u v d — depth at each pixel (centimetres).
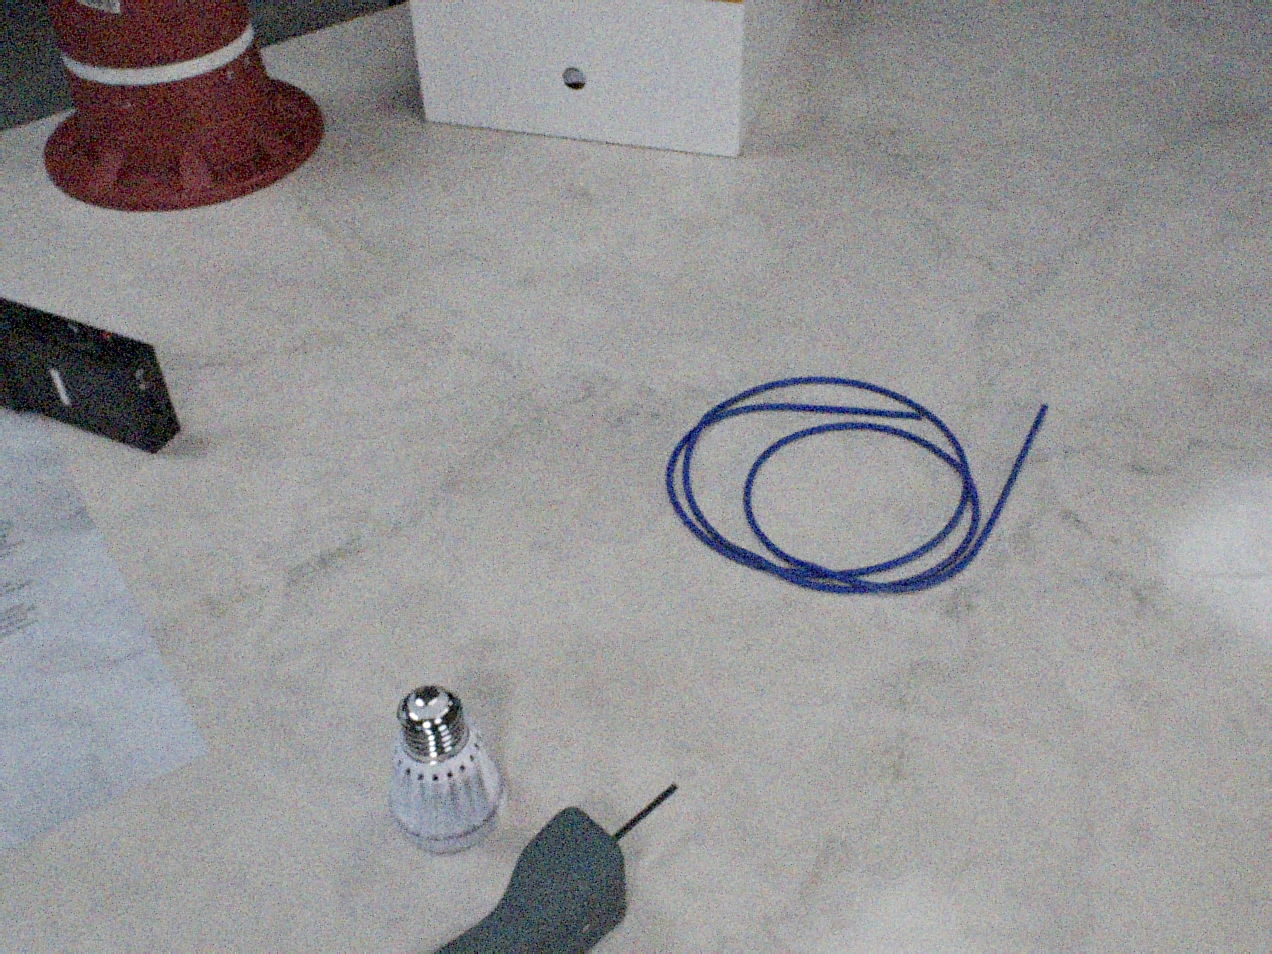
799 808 54.8
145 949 50.5
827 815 54.5
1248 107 101.3
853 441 72.4
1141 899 51.4
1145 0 117.1
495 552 66.4
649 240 88.4
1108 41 110.8
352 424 74.3
